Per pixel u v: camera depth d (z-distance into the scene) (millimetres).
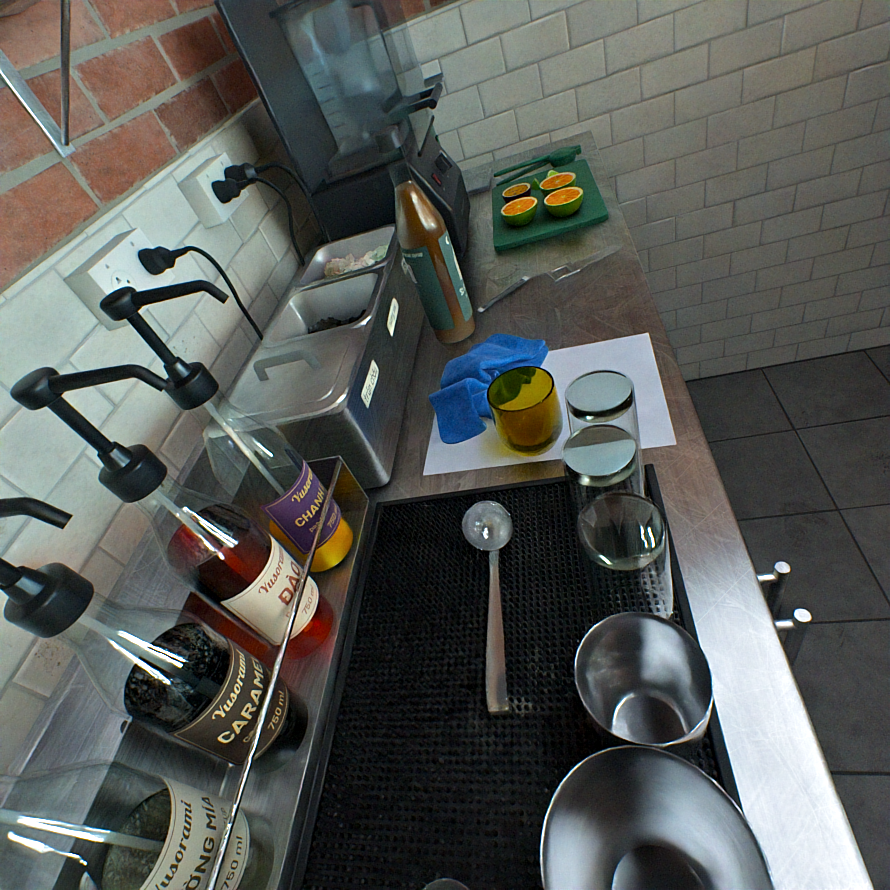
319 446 603
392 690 468
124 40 756
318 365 624
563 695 420
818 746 351
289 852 393
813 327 1667
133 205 720
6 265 544
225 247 899
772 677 386
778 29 1151
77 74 668
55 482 558
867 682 1101
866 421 1525
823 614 1216
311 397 586
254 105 1065
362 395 609
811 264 1521
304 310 833
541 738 403
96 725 537
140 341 694
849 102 1234
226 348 861
